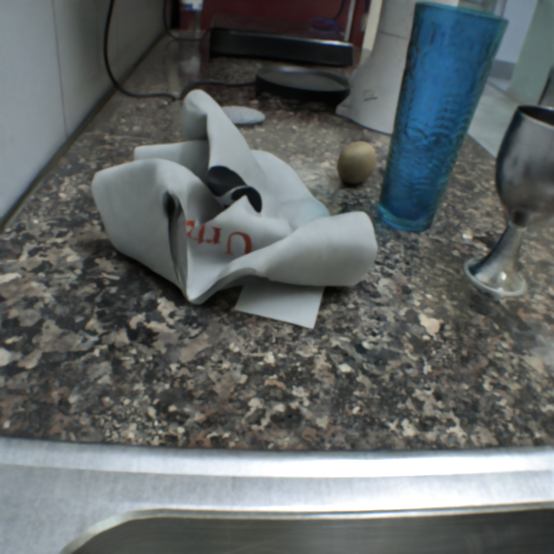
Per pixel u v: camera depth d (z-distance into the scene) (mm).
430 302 380
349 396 291
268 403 281
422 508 232
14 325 307
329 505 228
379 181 566
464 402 296
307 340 329
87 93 630
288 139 648
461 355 332
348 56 1071
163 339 314
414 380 308
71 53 548
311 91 803
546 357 339
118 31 765
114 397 270
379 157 633
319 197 511
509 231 388
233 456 244
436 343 340
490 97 5140
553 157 317
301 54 1061
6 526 200
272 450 251
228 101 768
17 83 412
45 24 460
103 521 209
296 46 1049
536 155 324
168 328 323
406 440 268
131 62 891
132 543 226
